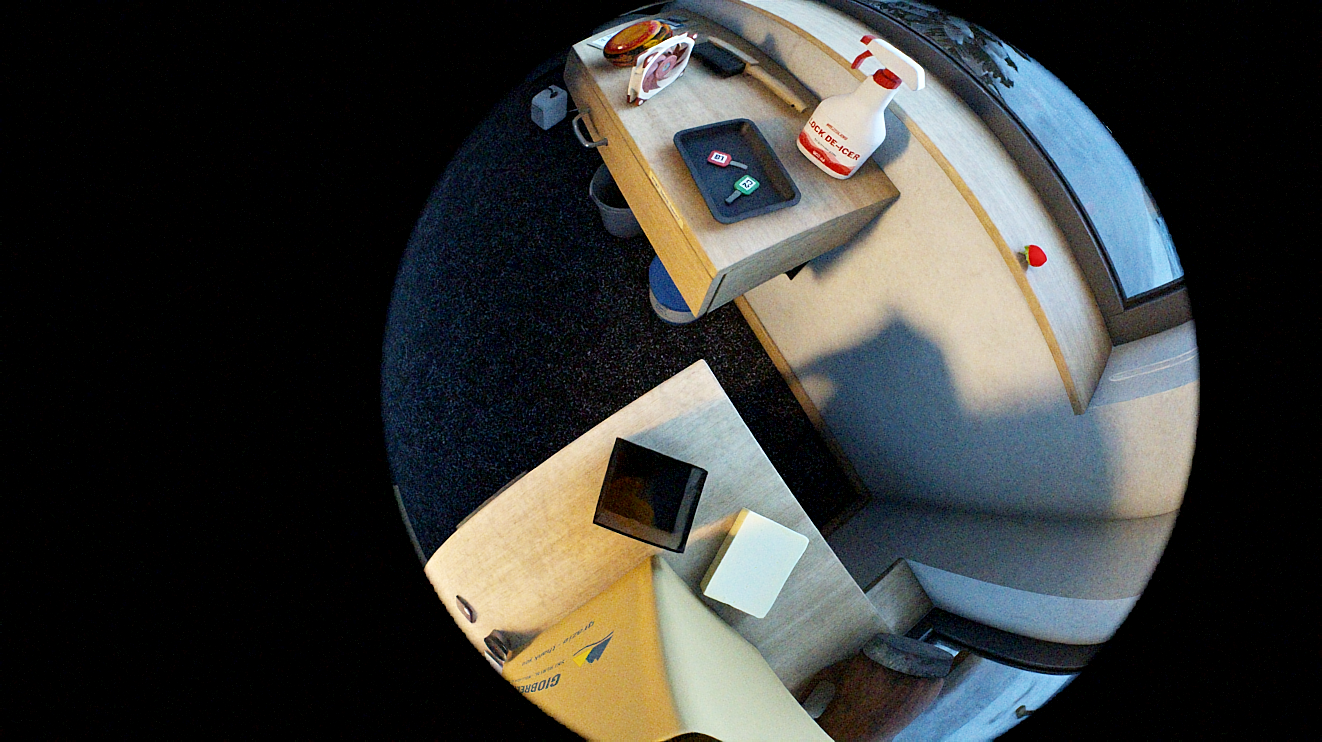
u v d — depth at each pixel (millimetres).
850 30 468
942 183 500
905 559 892
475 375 1005
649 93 446
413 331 878
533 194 1137
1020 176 516
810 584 417
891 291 736
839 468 1381
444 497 877
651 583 280
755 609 364
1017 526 714
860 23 494
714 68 491
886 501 1257
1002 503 769
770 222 488
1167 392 306
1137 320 461
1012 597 569
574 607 326
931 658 328
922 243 606
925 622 860
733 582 362
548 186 1162
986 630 687
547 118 1066
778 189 494
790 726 173
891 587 869
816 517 1329
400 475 747
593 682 152
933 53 465
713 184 467
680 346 1266
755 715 155
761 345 1354
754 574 370
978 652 653
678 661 154
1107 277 490
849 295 850
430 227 903
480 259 1040
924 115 453
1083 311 510
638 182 513
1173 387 292
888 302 761
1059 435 553
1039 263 440
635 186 534
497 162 1067
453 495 900
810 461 1351
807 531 426
